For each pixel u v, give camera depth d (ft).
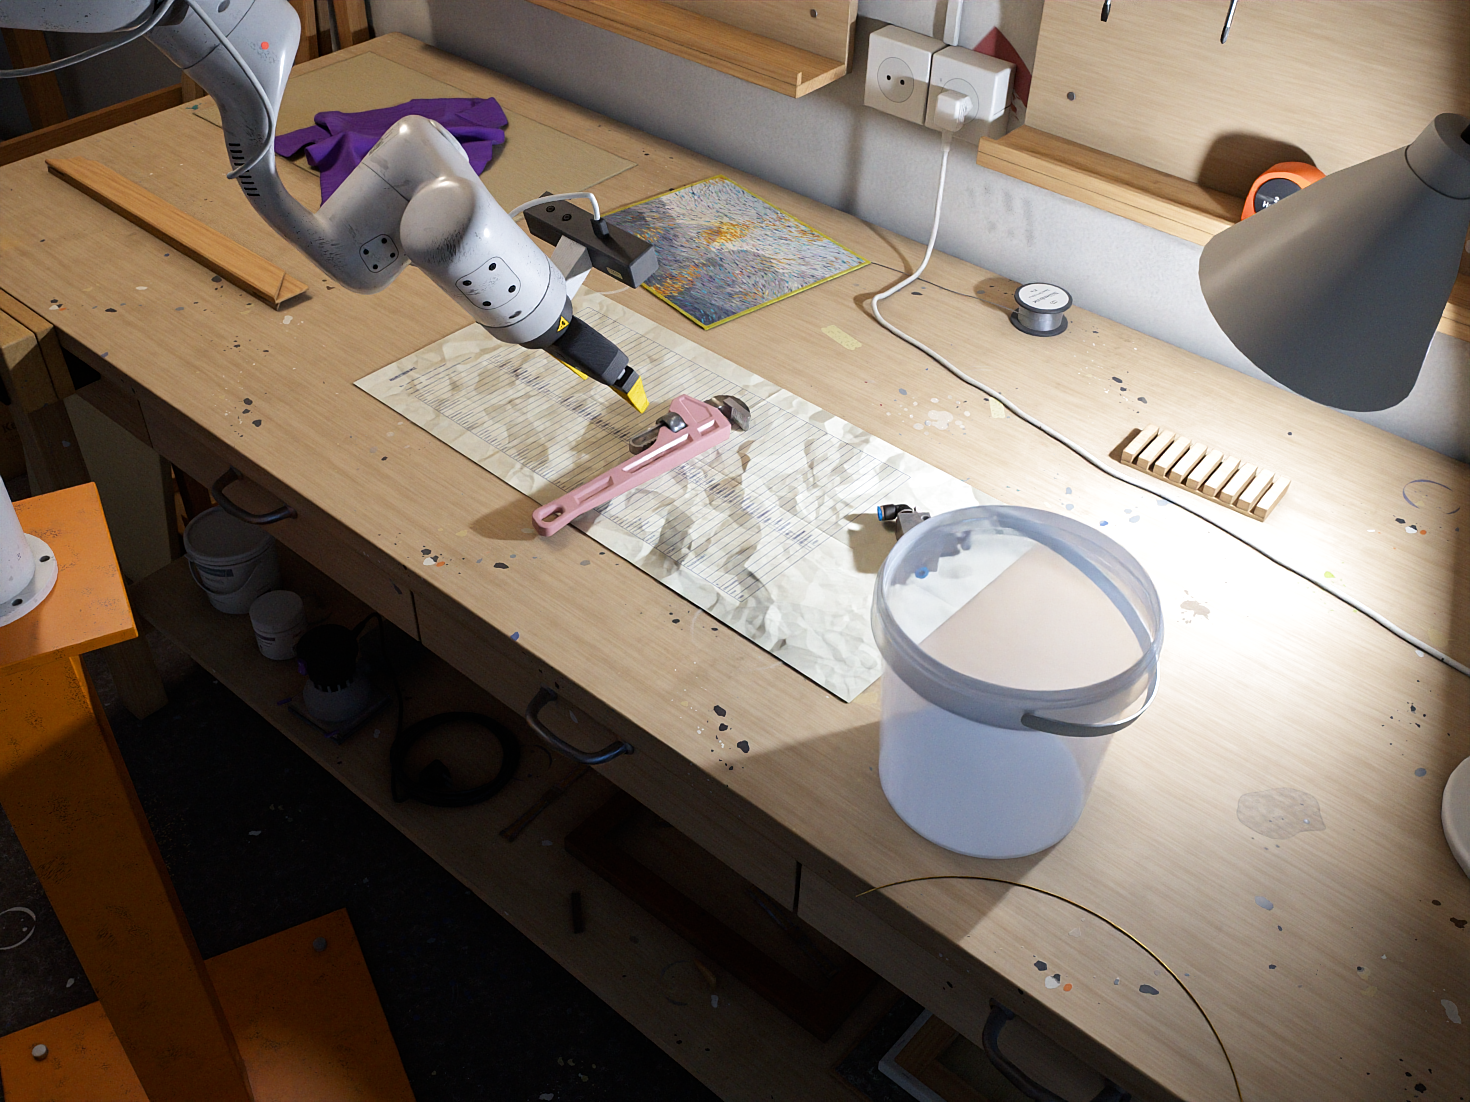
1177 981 3.114
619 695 3.737
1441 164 2.757
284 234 3.367
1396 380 3.020
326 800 7.197
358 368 4.884
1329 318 2.924
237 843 6.985
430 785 6.302
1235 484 4.386
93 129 8.127
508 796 6.313
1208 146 4.560
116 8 2.798
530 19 6.556
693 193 5.895
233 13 3.060
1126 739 3.650
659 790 4.048
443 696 6.766
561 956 5.698
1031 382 4.889
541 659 3.836
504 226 3.373
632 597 4.027
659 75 6.181
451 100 6.547
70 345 5.062
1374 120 4.178
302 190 5.877
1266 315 2.984
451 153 3.425
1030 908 3.252
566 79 6.594
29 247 5.479
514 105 6.552
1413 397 4.625
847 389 4.837
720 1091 5.284
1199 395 4.846
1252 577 4.137
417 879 6.841
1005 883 3.304
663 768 3.967
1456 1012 3.068
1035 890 3.290
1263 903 3.274
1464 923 3.241
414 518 4.276
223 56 3.095
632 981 5.617
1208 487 4.383
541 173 6.019
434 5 6.969
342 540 4.320
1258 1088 2.927
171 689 7.761
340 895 6.764
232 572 6.964
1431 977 3.133
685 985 5.608
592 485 4.309
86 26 2.815
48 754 4.179
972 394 4.827
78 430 8.113
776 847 3.766
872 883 3.298
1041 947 3.174
